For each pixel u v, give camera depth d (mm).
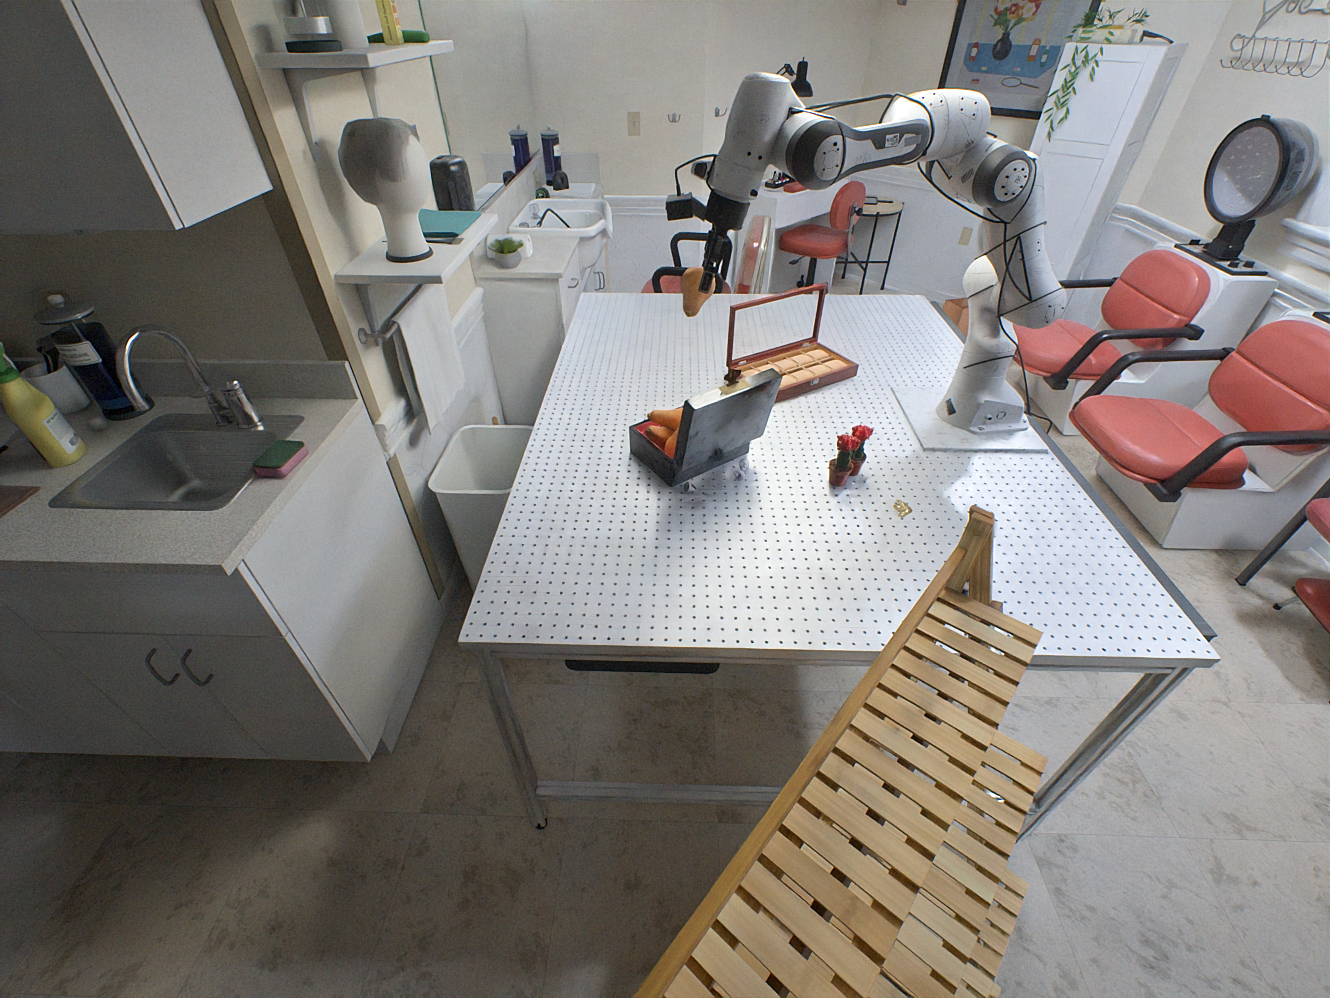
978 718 686
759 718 1814
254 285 1357
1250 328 2613
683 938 462
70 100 875
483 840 1552
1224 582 2231
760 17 3196
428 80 1905
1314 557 2323
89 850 1538
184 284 1361
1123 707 1151
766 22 3239
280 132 1210
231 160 1106
